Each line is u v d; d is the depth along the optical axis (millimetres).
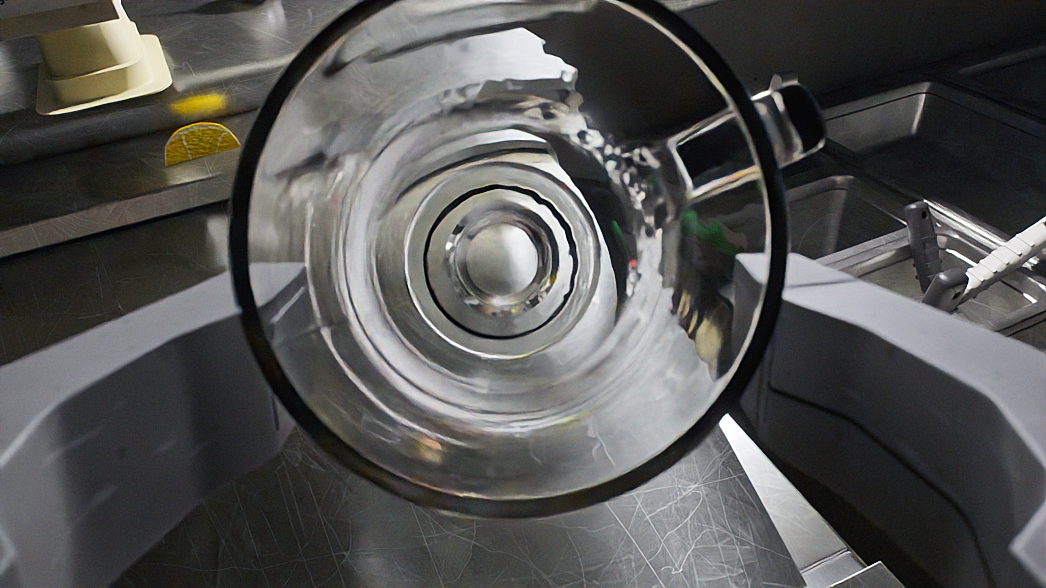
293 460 515
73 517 83
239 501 498
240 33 731
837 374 99
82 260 565
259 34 724
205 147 608
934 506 86
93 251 570
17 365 90
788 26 1211
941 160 1263
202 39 725
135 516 93
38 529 76
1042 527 57
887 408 92
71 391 83
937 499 85
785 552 524
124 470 91
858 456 98
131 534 93
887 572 532
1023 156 1166
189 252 579
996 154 1206
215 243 585
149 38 733
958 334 91
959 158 1261
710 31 1155
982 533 77
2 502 69
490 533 507
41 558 76
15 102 628
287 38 708
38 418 78
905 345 89
